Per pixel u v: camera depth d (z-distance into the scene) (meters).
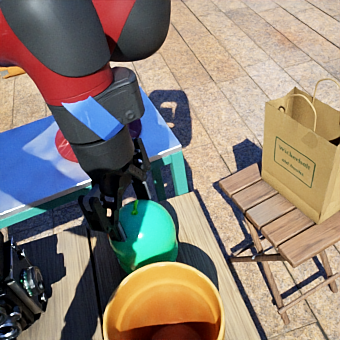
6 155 0.882
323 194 0.894
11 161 0.864
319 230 0.962
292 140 0.901
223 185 1.119
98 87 0.397
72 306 0.588
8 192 0.791
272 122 0.939
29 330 0.569
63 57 0.361
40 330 0.567
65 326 0.566
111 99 0.415
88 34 0.366
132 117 0.438
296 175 0.958
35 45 0.354
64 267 0.641
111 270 0.624
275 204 1.043
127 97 0.424
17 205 0.760
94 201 0.451
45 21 0.342
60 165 0.829
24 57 0.372
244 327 0.527
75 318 0.573
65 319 0.574
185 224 0.669
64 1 0.344
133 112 0.435
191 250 0.629
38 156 0.862
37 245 0.683
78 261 0.646
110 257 0.642
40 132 0.929
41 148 0.882
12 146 0.904
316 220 0.970
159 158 0.819
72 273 0.630
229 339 0.518
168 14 0.548
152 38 0.545
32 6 0.337
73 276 0.626
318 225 0.973
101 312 0.593
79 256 0.653
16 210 0.759
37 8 0.337
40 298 0.578
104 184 0.470
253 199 1.066
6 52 0.380
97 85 0.396
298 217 1.001
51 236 0.694
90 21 0.368
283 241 0.962
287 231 0.975
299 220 0.994
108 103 0.414
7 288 0.504
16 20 0.344
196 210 0.688
